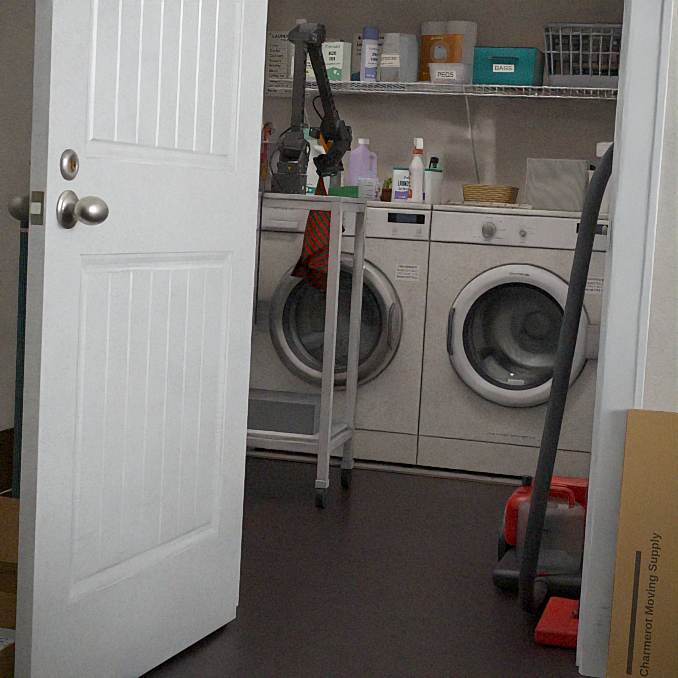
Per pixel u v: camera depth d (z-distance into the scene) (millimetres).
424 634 3044
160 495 2676
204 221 2735
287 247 5040
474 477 4883
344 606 3223
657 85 2693
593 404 4762
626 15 2752
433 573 3560
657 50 2689
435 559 3704
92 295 2370
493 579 3381
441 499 4480
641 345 2738
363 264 4529
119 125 2406
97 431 2426
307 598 3272
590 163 5460
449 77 5143
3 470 2905
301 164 4350
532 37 5492
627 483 2743
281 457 5065
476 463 4901
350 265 4927
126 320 2488
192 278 2720
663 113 2691
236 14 2808
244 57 2842
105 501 2474
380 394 4982
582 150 5470
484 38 5548
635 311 2741
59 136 2222
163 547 2710
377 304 4927
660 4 2680
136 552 2600
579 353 4717
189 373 2743
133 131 2453
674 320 2734
